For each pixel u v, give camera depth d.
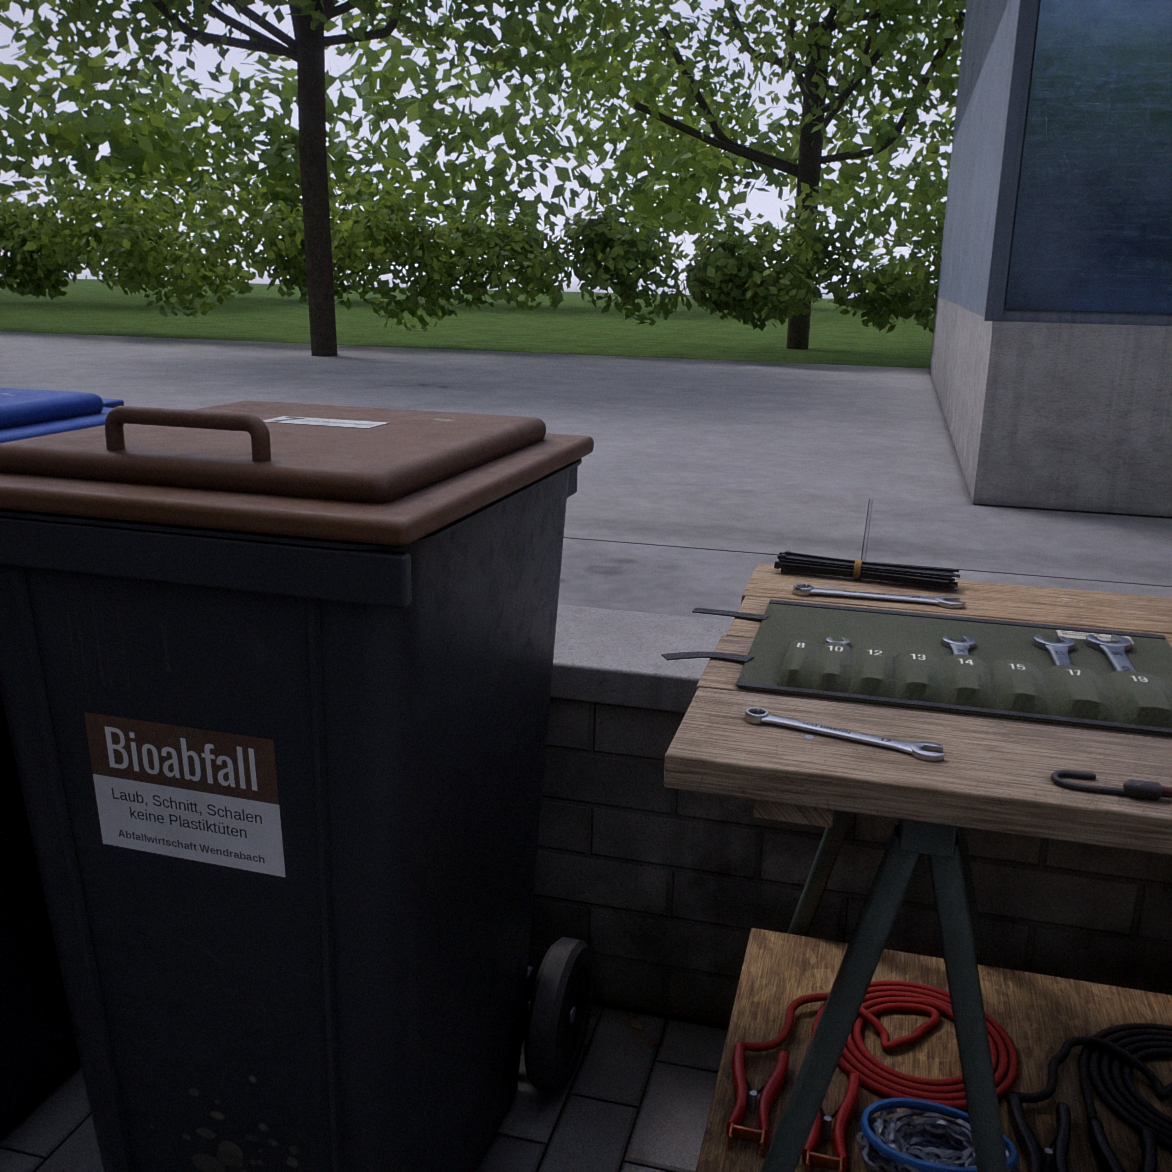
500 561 1.154
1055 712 0.938
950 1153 1.042
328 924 1.046
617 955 1.725
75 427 1.371
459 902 1.187
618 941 1.719
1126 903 1.503
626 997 1.740
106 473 1.012
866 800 0.823
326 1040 1.097
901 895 0.880
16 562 1.009
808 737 0.891
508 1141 1.474
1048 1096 1.169
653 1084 1.584
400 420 1.267
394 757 0.994
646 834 1.661
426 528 0.920
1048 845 1.510
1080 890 1.515
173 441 1.083
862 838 1.576
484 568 1.112
